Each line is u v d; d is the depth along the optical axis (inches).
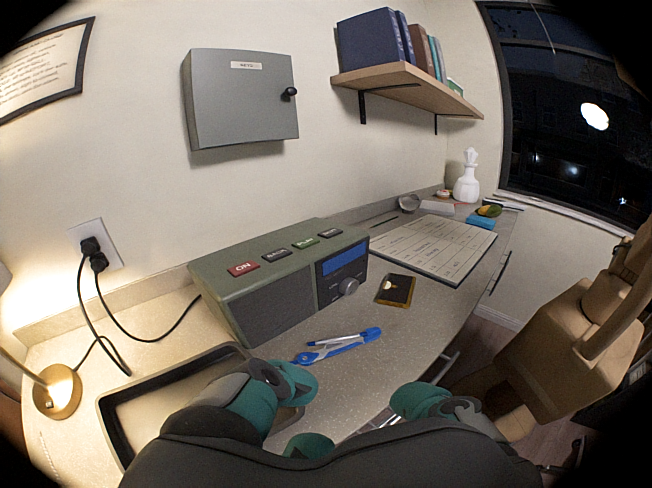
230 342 10.96
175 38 8.00
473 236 22.24
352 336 11.90
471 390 23.45
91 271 11.77
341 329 12.90
